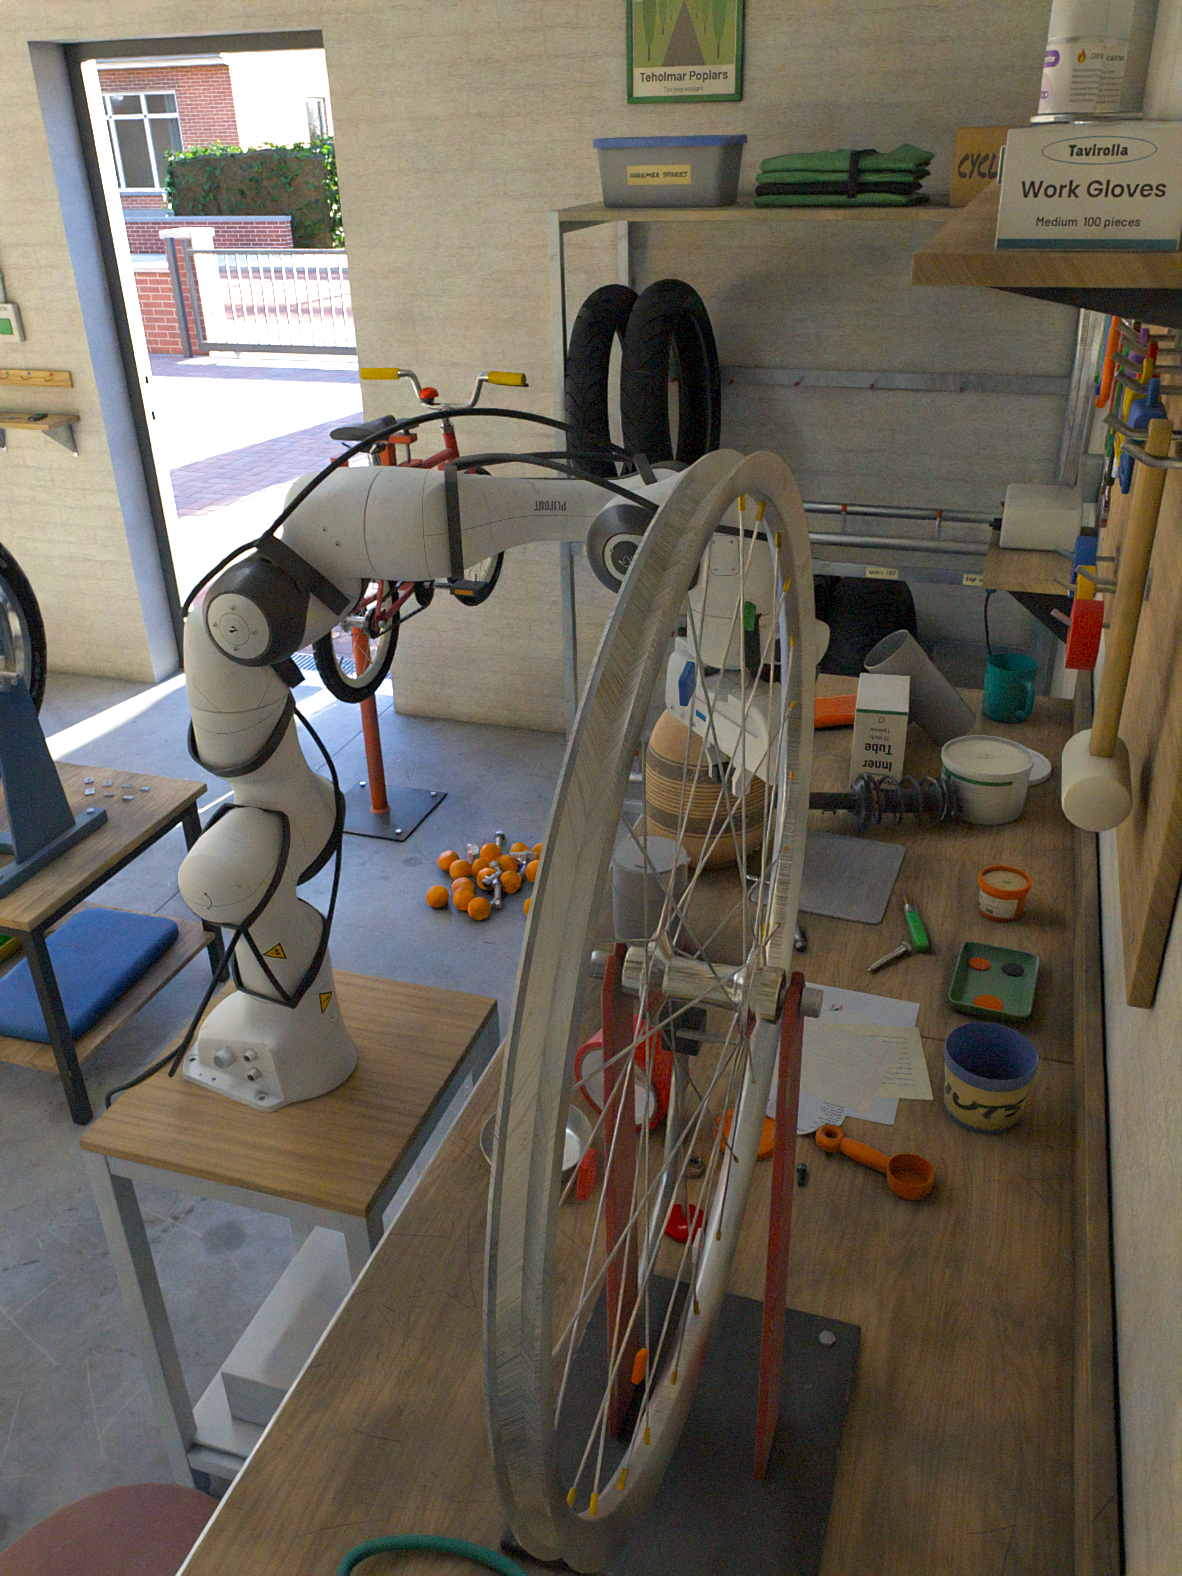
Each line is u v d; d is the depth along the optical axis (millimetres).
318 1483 951
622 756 495
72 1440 1975
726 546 1109
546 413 3735
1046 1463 951
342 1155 1502
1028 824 1803
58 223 3960
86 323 4105
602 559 1143
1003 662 2129
